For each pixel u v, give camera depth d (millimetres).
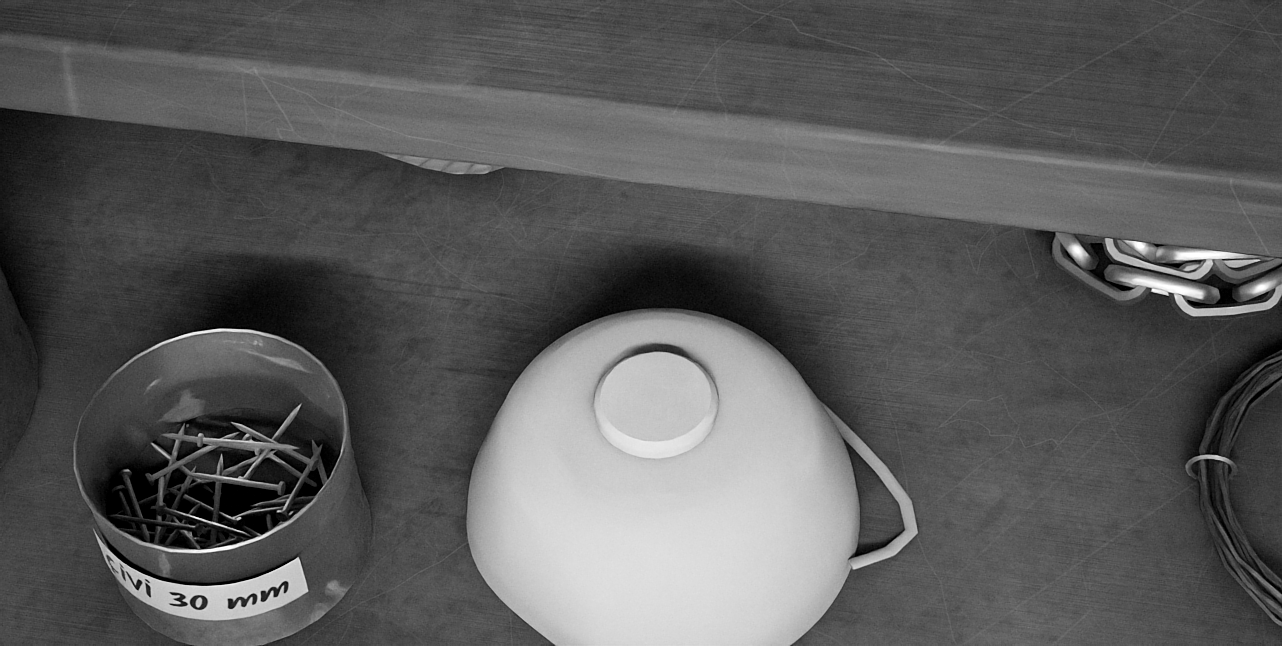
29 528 748
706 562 680
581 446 691
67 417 774
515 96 416
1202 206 405
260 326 794
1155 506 740
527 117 419
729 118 411
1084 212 412
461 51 422
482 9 428
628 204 822
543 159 427
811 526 700
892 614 719
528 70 419
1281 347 776
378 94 421
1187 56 416
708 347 712
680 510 679
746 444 690
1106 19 422
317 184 832
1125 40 419
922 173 411
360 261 810
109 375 784
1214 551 729
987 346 780
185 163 840
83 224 824
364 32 426
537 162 428
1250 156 401
